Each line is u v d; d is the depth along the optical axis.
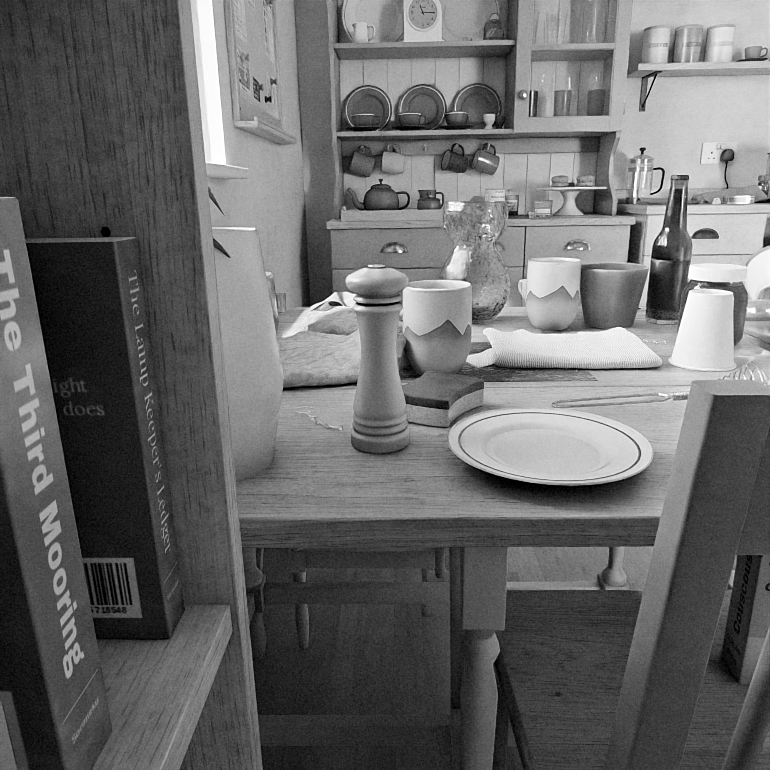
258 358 0.475
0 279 0.193
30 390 0.208
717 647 0.729
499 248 2.338
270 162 2.042
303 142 2.689
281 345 0.815
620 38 2.312
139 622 0.315
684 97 2.613
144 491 0.294
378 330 0.521
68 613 0.230
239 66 1.623
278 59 2.094
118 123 0.276
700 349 0.772
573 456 0.515
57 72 0.270
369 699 1.243
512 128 2.427
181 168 0.281
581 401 0.670
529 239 2.347
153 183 0.283
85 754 0.241
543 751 0.597
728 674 0.688
